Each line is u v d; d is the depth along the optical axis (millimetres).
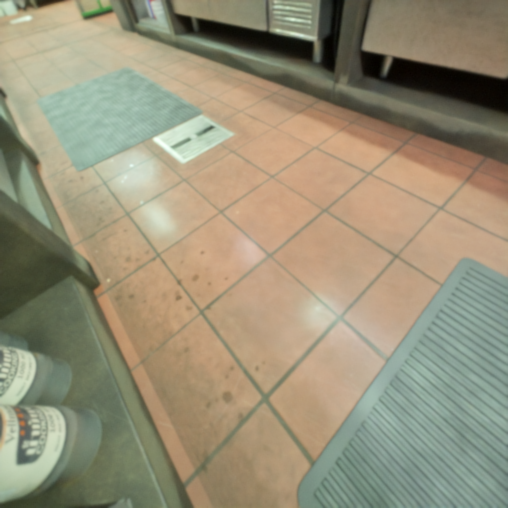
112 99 1254
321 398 411
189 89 1235
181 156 887
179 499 329
